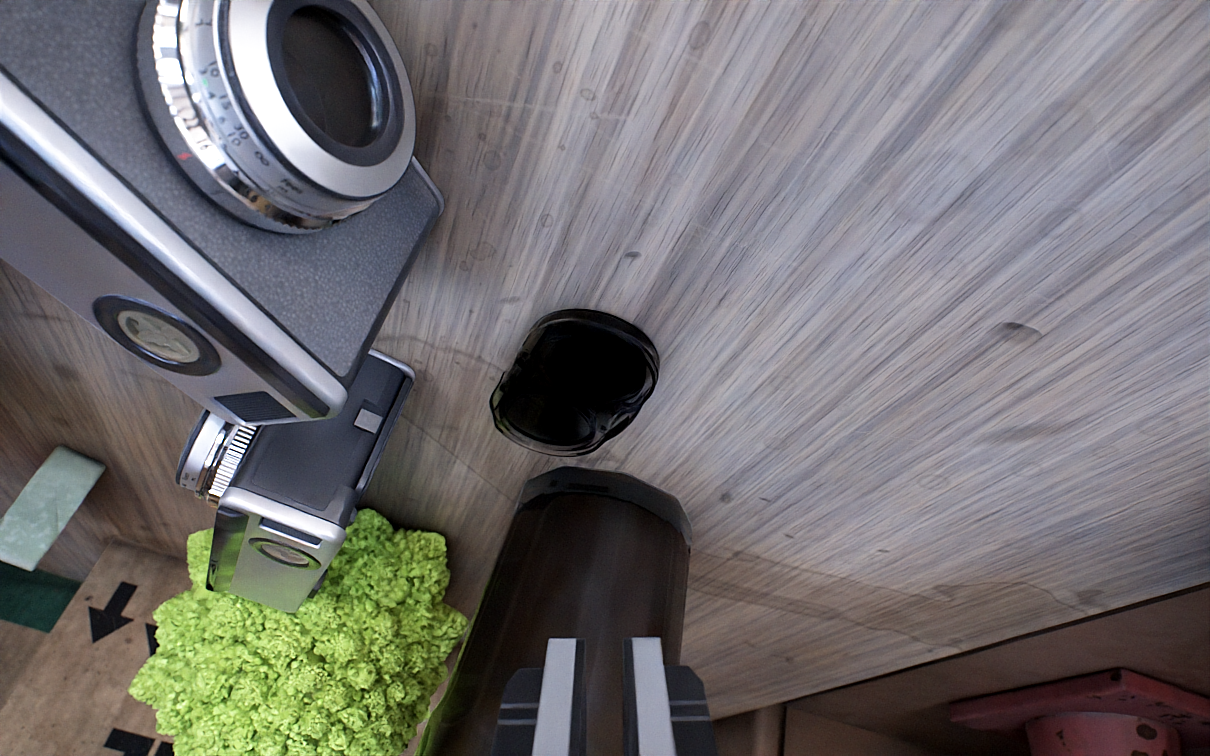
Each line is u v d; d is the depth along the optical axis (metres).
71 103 0.103
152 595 0.482
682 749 0.108
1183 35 0.117
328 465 0.215
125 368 0.287
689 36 0.134
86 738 0.432
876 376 0.202
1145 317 0.166
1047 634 0.352
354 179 0.124
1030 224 0.153
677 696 0.121
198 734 0.299
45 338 0.280
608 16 0.134
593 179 0.166
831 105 0.140
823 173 0.153
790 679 0.451
